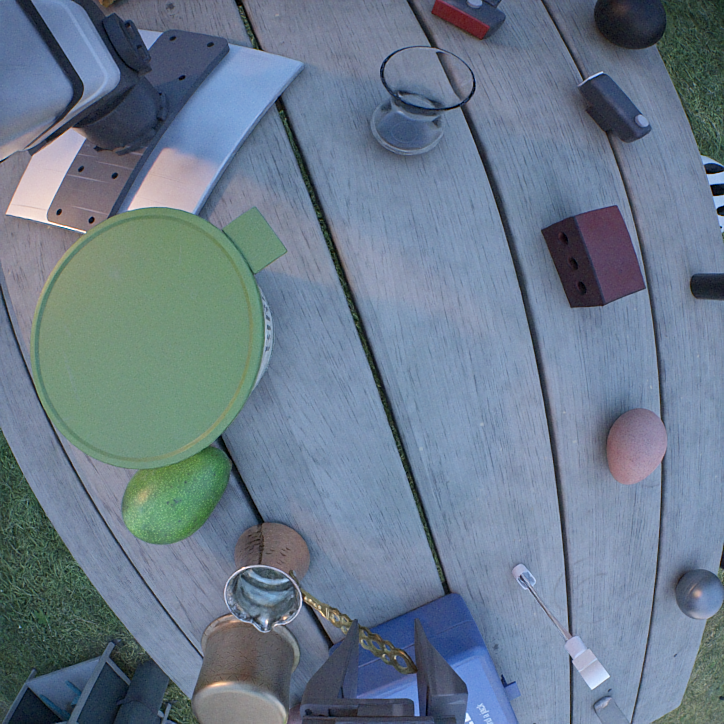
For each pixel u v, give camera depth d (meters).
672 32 0.407
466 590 0.423
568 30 0.146
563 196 0.248
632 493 0.403
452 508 0.374
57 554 1.040
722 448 0.397
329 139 0.205
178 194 0.198
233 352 0.180
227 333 0.175
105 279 0.145
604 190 0.246
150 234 0.141
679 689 0.657
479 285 0.281
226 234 0.151
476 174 0.234
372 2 0.127
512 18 0.141
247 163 0.204
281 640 0.399
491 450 0.352
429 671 0.215
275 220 0.233
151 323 0.164
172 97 0.143
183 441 0.196
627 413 0.328
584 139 0.219
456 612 0.387
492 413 0.336
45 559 1.035
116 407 0.179
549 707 0.570
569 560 0.434
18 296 0.202
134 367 0.172
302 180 0.221
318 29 0.140
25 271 0.193
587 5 0.122
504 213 0.258
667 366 0.337
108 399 0.176
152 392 0.180
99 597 1.132
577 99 0.195
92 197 0.171
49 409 0.167
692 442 0.385
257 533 0.332
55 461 0.535
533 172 0.236
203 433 0.197
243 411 0.299
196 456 0.272
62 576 1.072
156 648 0.753
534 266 0.278
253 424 0.306
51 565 1.049
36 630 1.153
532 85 0.188
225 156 0.190
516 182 0.240
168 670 0.787
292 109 0.185
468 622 0.371
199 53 0.123
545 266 0.279
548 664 0.514
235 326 0.174
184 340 0.172
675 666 0.606
